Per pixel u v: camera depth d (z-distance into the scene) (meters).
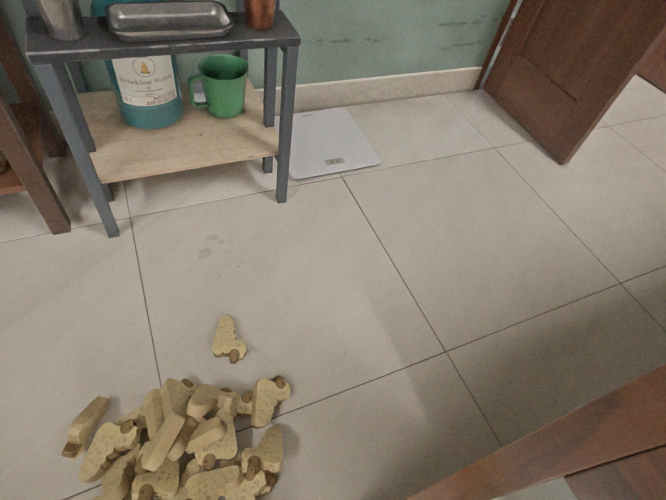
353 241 1.143
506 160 1.468
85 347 0.865
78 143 0.818
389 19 1.338
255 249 1.080
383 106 1.568
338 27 1.290
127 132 1.040
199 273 1.013
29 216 1.046
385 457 0.813
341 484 0.774
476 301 1.074
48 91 0.726
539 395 0.937
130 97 0.978
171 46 0.749
